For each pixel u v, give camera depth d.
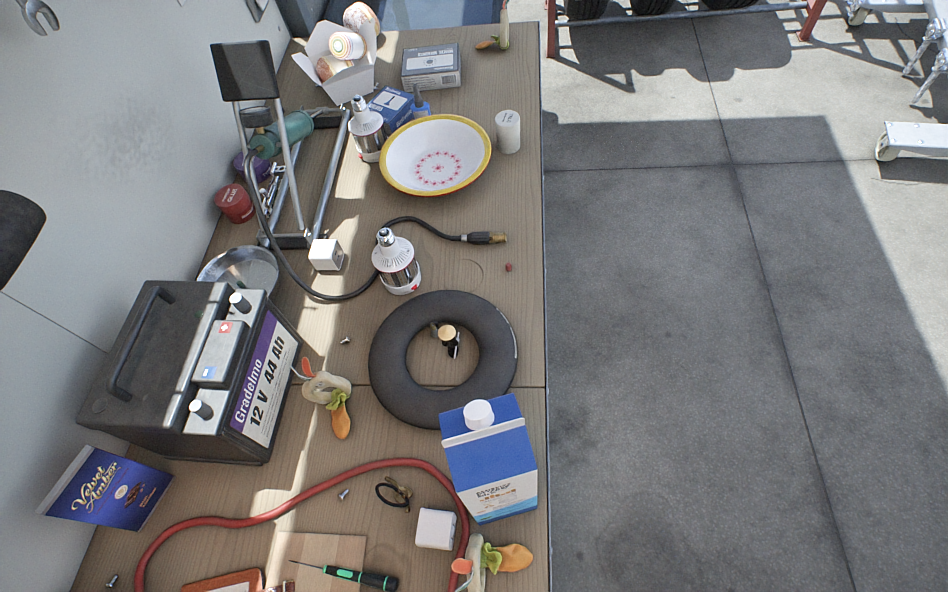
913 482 1.455
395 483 0.713
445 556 0.668
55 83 0.677
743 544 1.419
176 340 0.676
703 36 2.568
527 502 0.627
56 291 0.675
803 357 1.672
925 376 1.601
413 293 0.884
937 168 2.001
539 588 0.639
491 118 1.092
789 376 1.644
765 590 1.360
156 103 0.855
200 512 0.731
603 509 1.501
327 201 1.003
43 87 0.661
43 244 0.658
